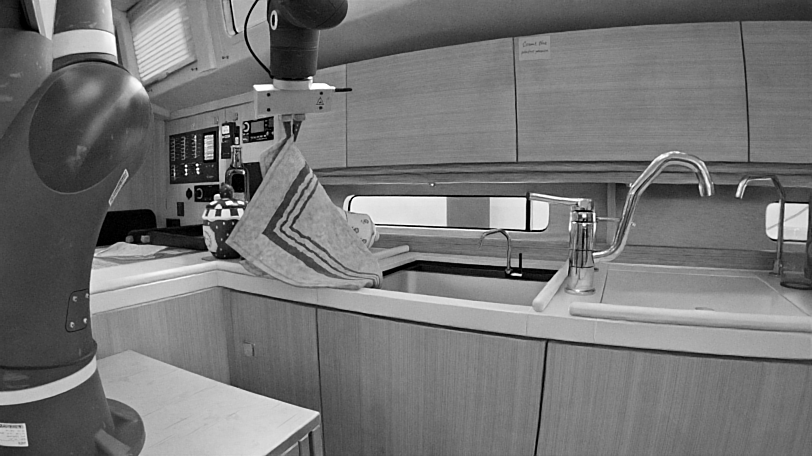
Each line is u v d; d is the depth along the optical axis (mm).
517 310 537
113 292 632
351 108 1230
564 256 873
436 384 599
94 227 332
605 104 889
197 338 771
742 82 731
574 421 501
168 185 1934
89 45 458
